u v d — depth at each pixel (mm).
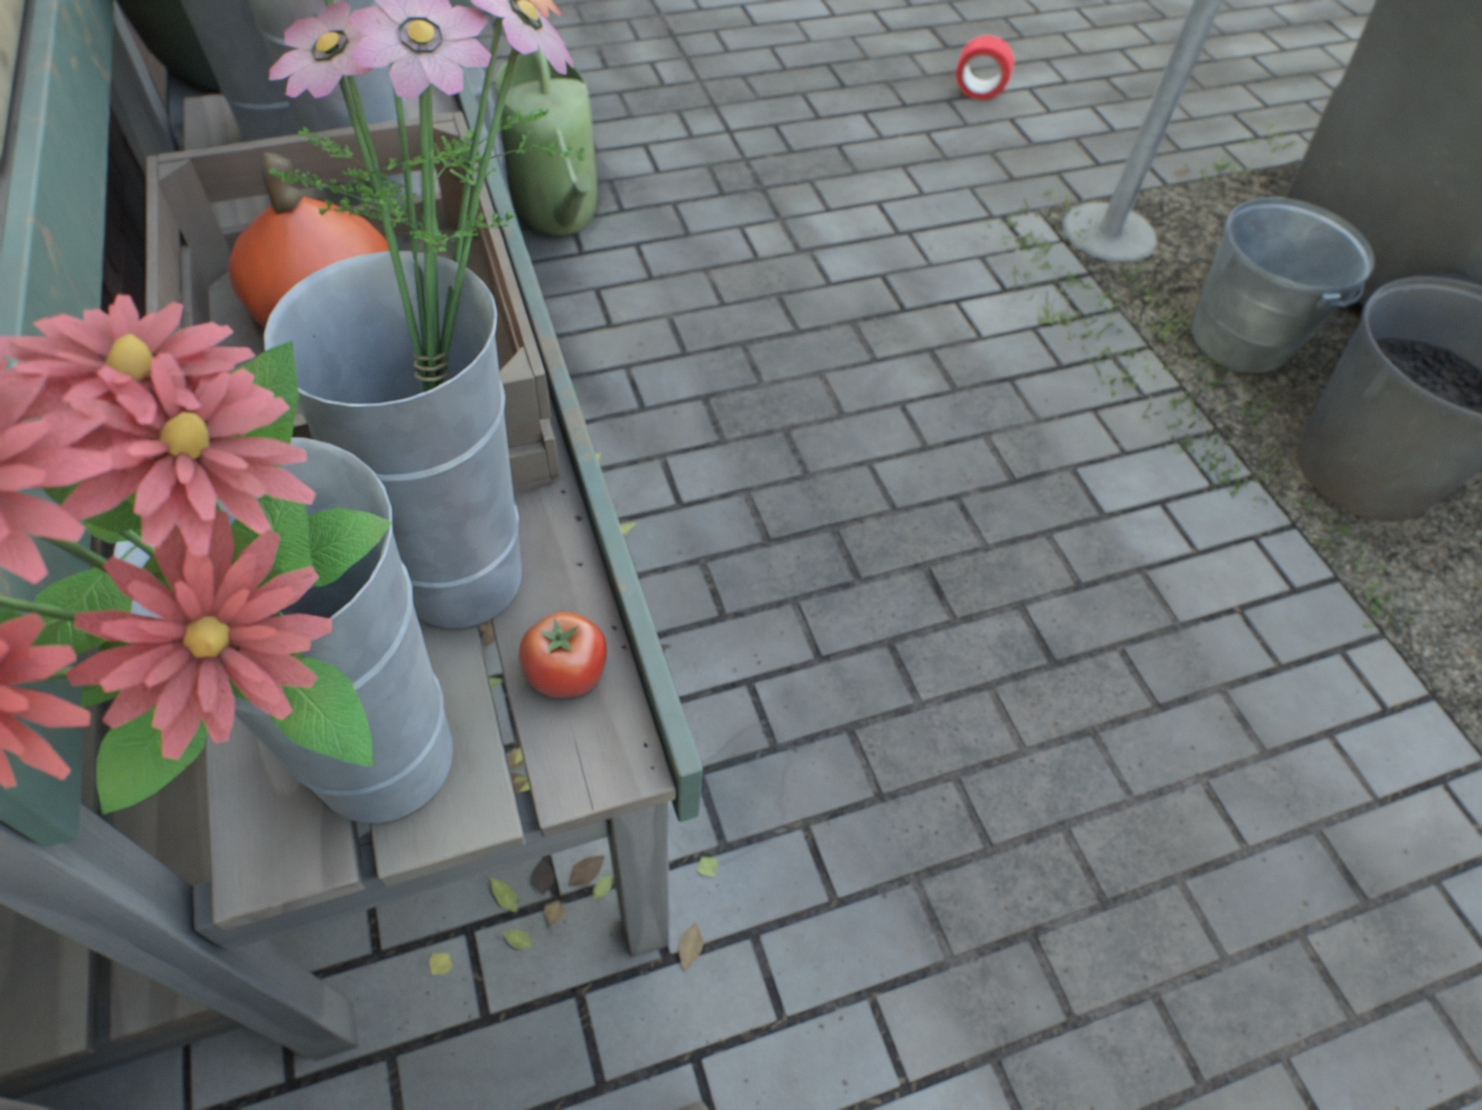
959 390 1598
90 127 793
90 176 763
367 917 1083
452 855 666
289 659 336
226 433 299
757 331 1654
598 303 1677
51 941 938
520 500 844
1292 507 1480
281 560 389
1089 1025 1046
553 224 1748
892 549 1404
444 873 711
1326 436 1444
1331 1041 1046
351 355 649
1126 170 1742
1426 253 1559
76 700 525
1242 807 1198
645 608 759
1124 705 1273
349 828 674
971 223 1858
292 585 333
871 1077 1009
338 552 408
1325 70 2258
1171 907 1124
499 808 686
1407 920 1125
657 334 1639
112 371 288
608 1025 1029
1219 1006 1063
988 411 1571
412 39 474
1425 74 1487
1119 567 1402
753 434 1523
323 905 687
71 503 273
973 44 2049
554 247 1761
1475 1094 1023
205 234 944
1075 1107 1000
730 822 1161
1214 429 1573
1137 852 1161
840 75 2144
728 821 1162
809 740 1230
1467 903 1139
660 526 1410
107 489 279
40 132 682
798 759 1212
